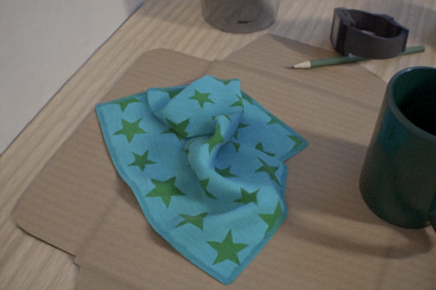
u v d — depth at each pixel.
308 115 0.478
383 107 0.364
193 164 0.402
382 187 0.384
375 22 0.561
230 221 0.380
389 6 0.615
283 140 0.454
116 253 0.377
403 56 0.549
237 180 0.409
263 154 0.431
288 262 0.377
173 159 0.433
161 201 0.406
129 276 0.365
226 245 0.382
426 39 0.573
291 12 0.593
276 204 0.395
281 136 0.457
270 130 0.462
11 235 0.386
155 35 0.555
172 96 0.482
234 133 0.458
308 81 0.509
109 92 0.490
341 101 0.492
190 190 0.416
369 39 0.498
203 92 0.467
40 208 0.400
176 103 0.456
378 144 0.375
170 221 0.391
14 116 0.446
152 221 0.395
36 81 0.460
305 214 0.406
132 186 0.408
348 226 0.399
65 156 0.437
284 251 0.383
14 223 0.393
